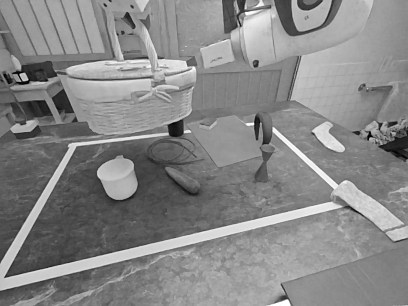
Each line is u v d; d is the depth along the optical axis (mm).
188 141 833
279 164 701
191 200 566
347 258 429
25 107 2347
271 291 378
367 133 1711
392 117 1765
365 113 1797
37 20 2100
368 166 690
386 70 1585
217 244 456
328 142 808
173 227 494
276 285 386
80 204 555
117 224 501
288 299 340
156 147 796
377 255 398
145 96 389
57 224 502
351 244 455
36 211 535
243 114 1059
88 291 379
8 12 2020
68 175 657
